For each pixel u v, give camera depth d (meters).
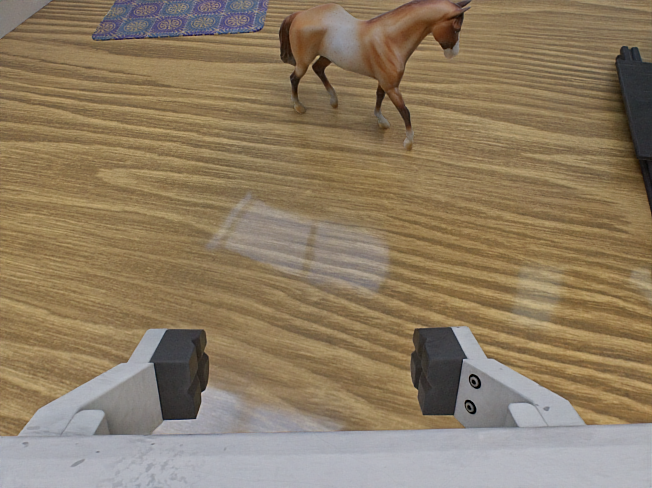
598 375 0.332
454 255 0.406
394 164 0.483
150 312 0.385
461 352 0.111
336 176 0.477
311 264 0.408
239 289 0.395
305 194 0.463
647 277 0.381
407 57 0.427
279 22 0.694
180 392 0.109
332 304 0.381
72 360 0.361
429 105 0.544
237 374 0.347
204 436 0.074
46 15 0.756
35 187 0.491
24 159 0.522
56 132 0.550
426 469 0.067
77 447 0.070
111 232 0.444
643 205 0.431
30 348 0.370
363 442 0.073
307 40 0.452
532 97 0.544
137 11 0.740
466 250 0.409
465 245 0.412
